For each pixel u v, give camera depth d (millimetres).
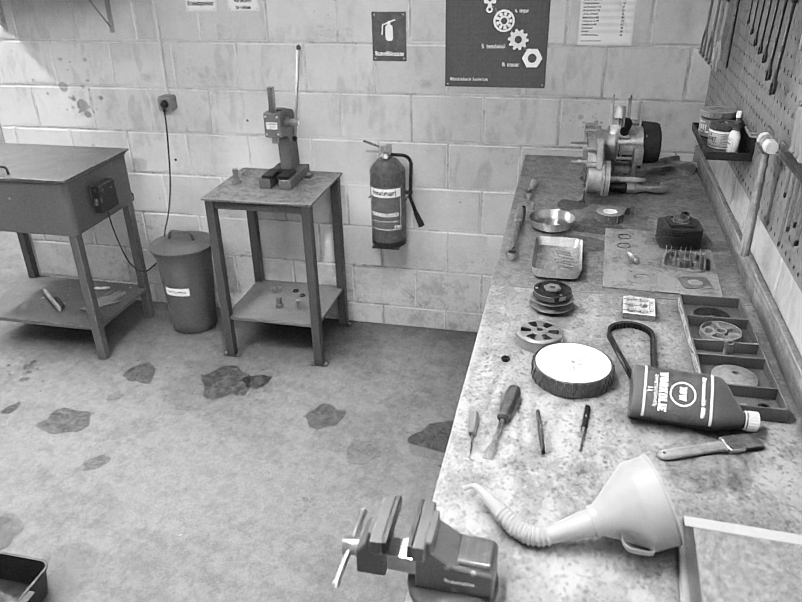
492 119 3133
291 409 3093
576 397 1537
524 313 1881
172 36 3300
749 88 2222
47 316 3515
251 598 2227
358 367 3373
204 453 2848
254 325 3754
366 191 3423
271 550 2396
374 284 3642
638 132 2681
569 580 1118
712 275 2043
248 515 2542
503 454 1386
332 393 3191
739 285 1992
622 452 1383
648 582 1111
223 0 3172
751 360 1610
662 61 2873
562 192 2706
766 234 1896
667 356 1680
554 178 2854
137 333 3710
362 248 3566
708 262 2120
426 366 3366
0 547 2438
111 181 3286
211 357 3485
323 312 3406
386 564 1102
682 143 2996
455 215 3373
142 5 3267
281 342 3594
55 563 2370
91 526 2513
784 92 1766
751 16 2179
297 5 3107
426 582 1081
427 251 3490
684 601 1057
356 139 3324
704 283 1997
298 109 3318
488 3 2923
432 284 3565
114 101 3518
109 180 3275
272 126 3098
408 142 3272
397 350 3499
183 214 3725
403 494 2616
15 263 4538
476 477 1331
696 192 2669
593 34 2883
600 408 1509
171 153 3574
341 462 2780
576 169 2950
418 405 3096
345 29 3105
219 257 3244
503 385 1592
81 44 3423
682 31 2809
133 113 3524
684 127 2966
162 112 3485
